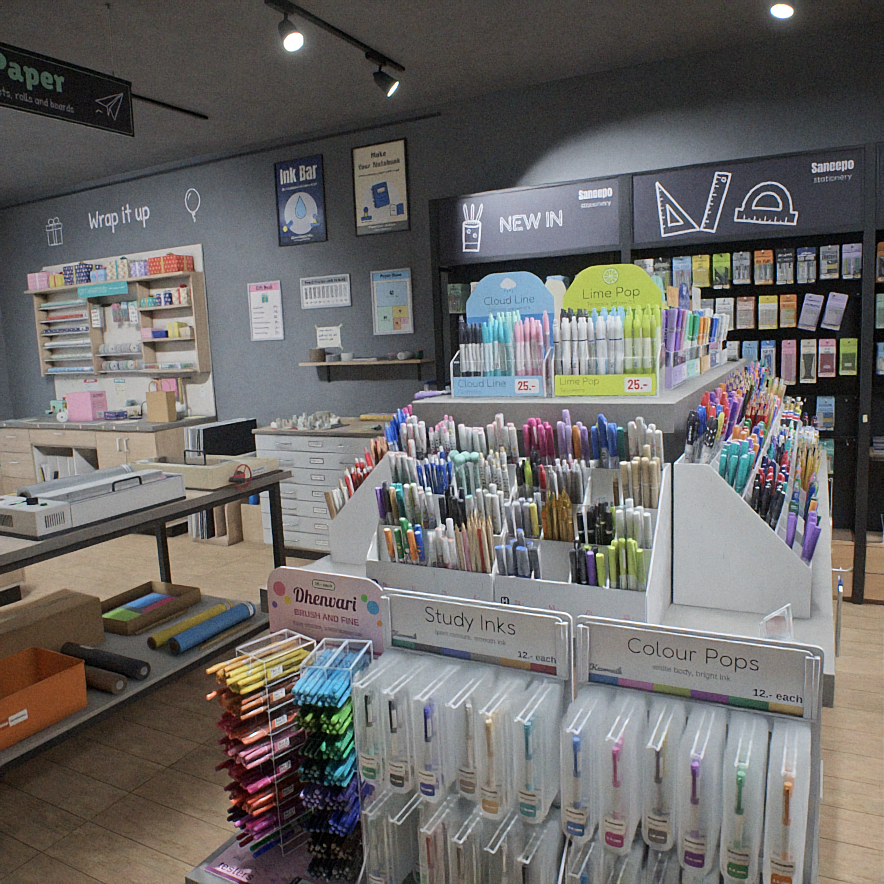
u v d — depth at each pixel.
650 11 3.469
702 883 0.932
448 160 4.826
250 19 3.368
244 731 1.258
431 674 1.172
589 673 1.040
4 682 2.555
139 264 5.978
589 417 1.279
